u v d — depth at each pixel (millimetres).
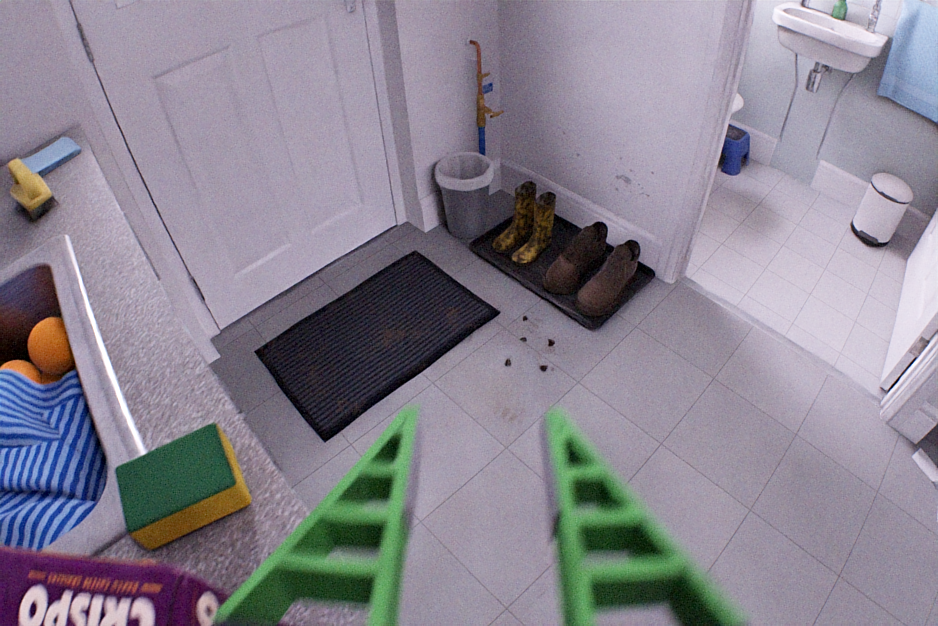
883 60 1626
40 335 541
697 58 1257
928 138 1630
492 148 2070
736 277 1781
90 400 439
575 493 119
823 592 1001
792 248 1882
